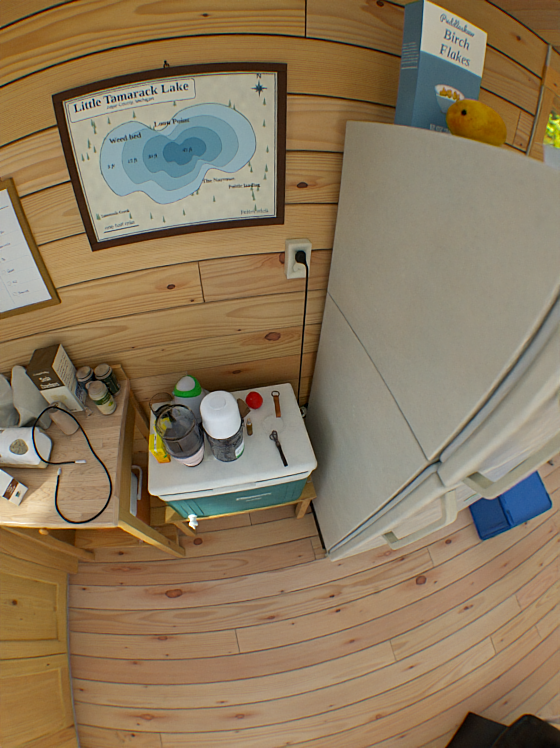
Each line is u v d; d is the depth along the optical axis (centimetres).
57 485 71.1
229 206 69.3
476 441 35.0
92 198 58.9
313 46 42.6
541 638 74.2
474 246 30.6
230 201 68.4
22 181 50.0
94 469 76.5
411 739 56.1
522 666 66.9
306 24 38.3
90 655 88.0
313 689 83.6
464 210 30.4
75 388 88.7
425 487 48.3
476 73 33.3
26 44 27.2
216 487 86.5
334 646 98.7
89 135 47.9
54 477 73.3
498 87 47.1
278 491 101.7
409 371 51.3
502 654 76.4
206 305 91.1
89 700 69.8
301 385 131.0
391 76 48.3
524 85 44.7
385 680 82.5
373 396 67.3
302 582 123.3
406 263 46.5
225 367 113.1
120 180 57.9
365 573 124.1
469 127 33.7
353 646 97.7
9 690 40.0
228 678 88.4
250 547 137.2
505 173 22.2
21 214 54.4
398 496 60.4
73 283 74.4
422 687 75.9
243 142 57.9
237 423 78.5
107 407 87.7
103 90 41.4
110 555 129.0
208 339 101.5
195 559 131.8
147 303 85.8
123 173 56.8
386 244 51.3
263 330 103.9
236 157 60.3
